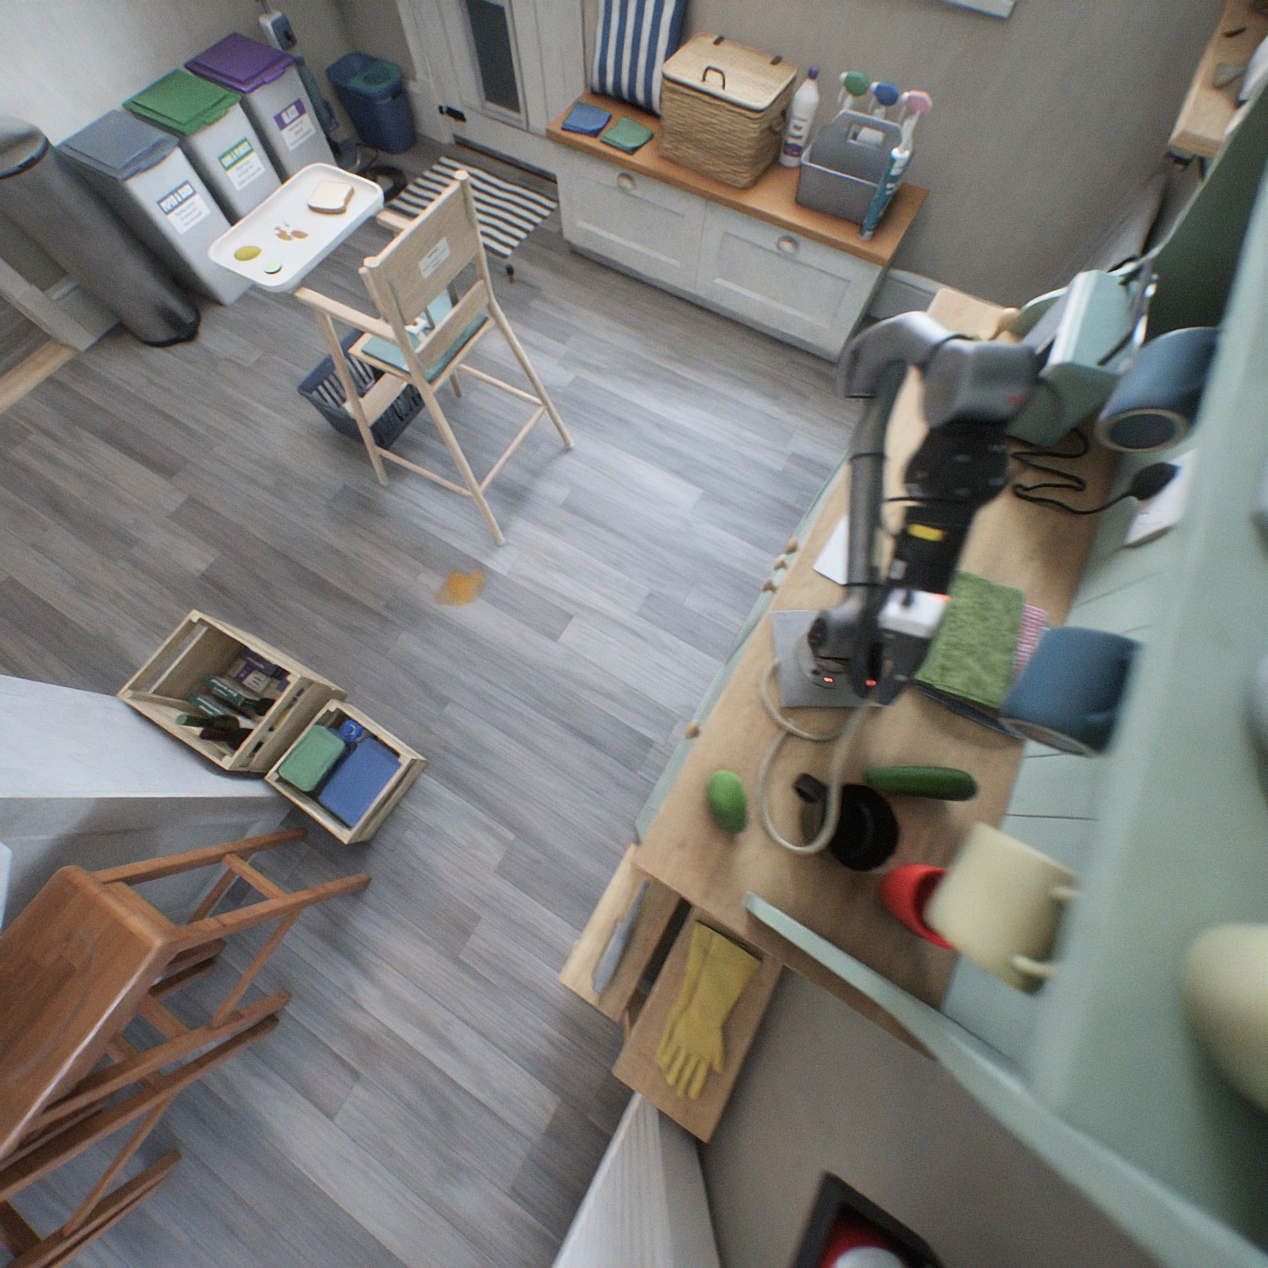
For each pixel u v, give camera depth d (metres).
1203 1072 0.230
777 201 1.684
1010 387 0.381
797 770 0.663
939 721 0.684
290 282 1.149
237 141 1.906
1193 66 1.261
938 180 1.688
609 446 1.914
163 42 1.865
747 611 1.689
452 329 1.245
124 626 1.670
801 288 1.840
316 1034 1.297
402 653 1.639
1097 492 0.807
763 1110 0.853
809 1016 0.872
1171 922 0.250
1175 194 1.279
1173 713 0.285
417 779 1.508
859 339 0.552
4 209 1.598
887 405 0.571
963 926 0.343
